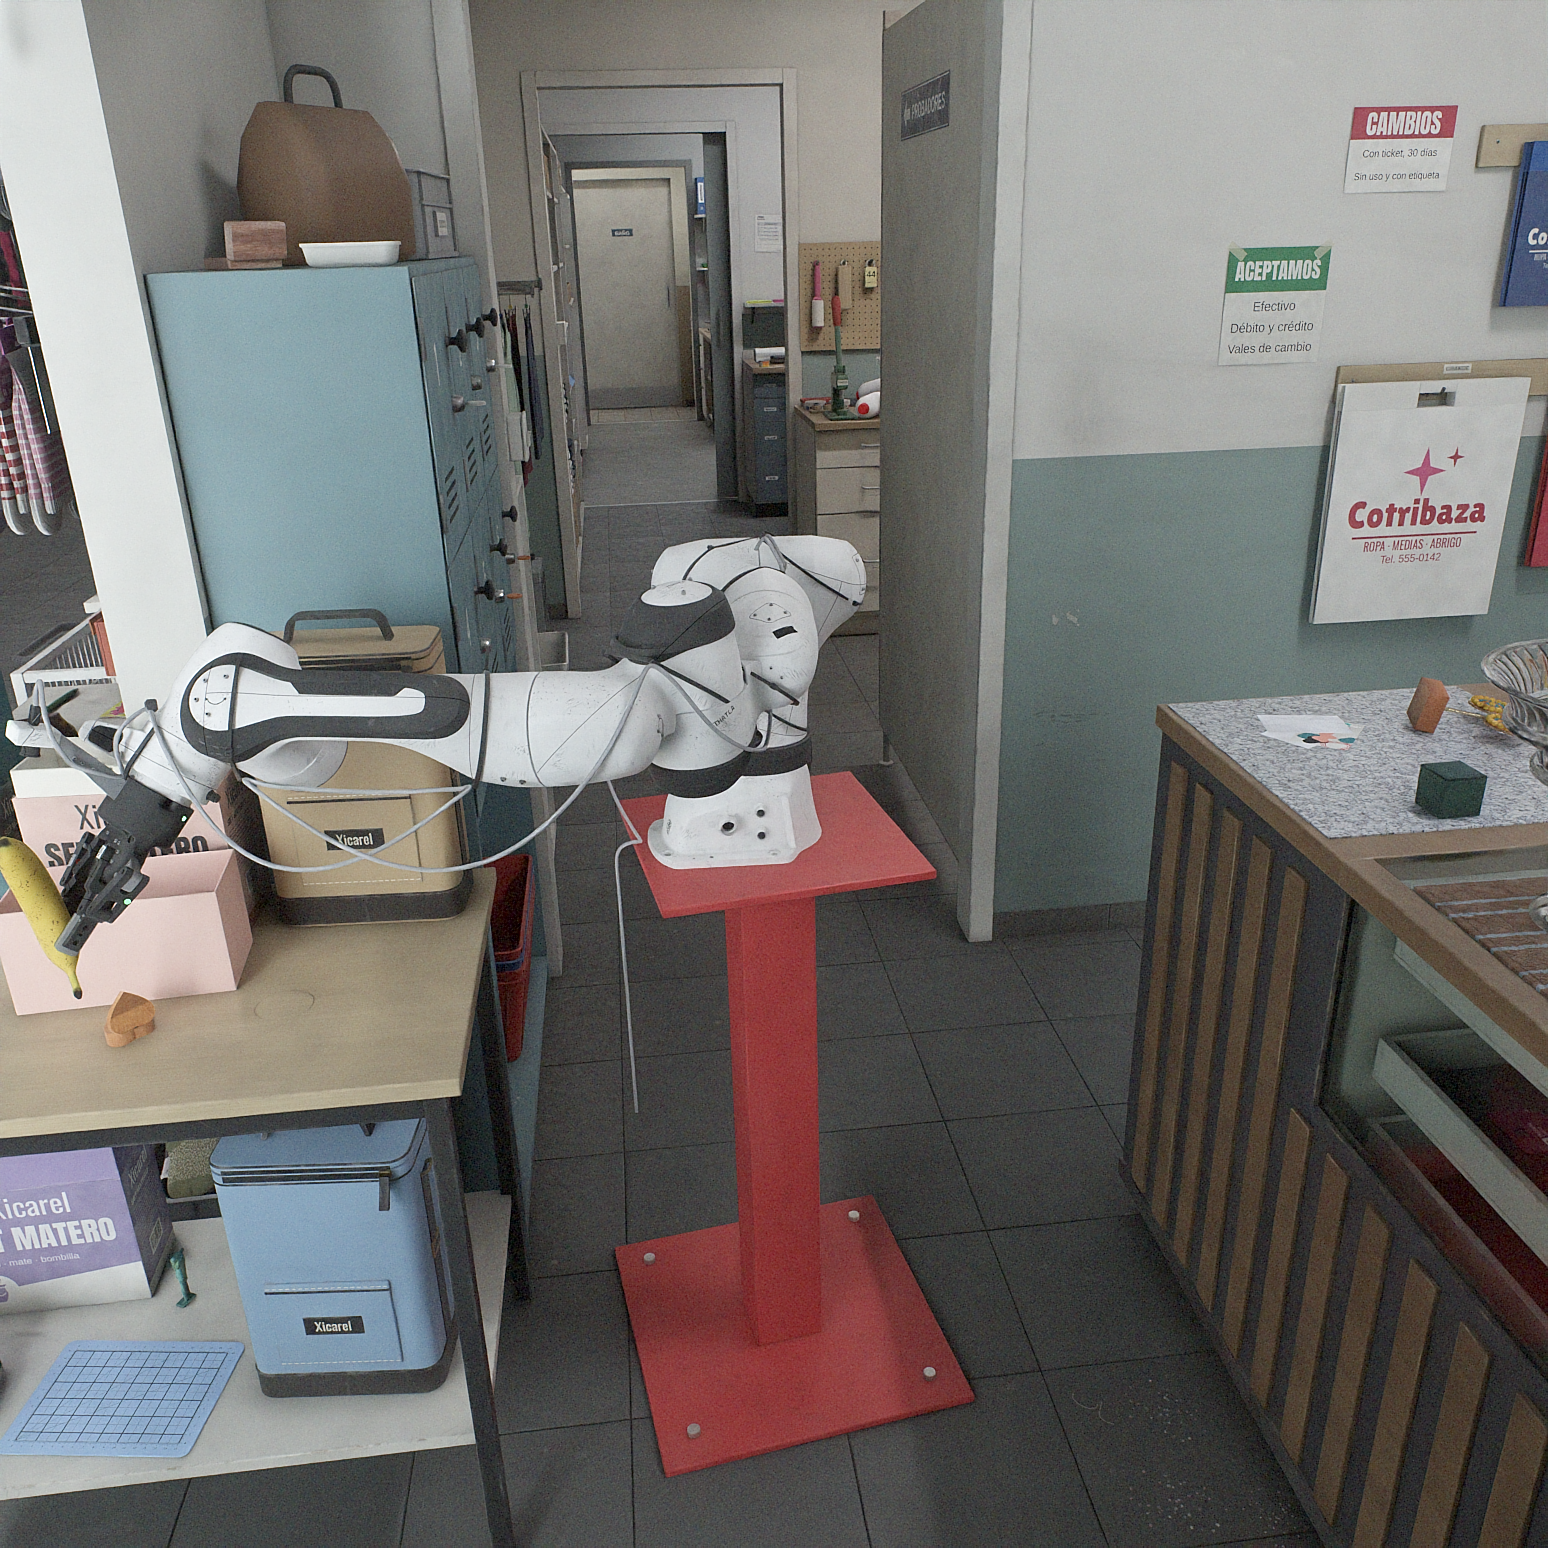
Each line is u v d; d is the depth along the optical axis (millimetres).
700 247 11423
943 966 3018
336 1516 1751
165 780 1257
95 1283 1804
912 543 3513
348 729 1173
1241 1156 1746
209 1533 1732
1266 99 2497
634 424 11878
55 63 1442
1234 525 2811
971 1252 2174
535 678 1232
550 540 5722
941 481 3150
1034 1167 2366
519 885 2849
